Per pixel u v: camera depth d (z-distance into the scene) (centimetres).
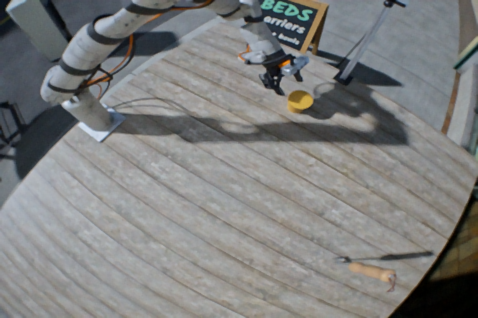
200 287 67.3
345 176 79.8
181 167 80.4
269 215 75.5
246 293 66.8
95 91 188.9
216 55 96.5
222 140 83.7
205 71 93.5
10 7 114.9
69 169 79.5
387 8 51.4
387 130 85.9
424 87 196.2
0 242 68.0
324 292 66.5
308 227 74.2
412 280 66.3
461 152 83.4
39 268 66.1
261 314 64.0
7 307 56.7
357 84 92.8
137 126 85.2
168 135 84.1
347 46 209.5
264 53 65.9
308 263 70.2
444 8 270.8
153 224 74.0
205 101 88.7
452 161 82.0
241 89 90.6
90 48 41.0
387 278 38.6
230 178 79.4
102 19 37.5
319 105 88.8
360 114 87.9
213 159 81.4
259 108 87.9
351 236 73.0
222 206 76.4
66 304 61.7
